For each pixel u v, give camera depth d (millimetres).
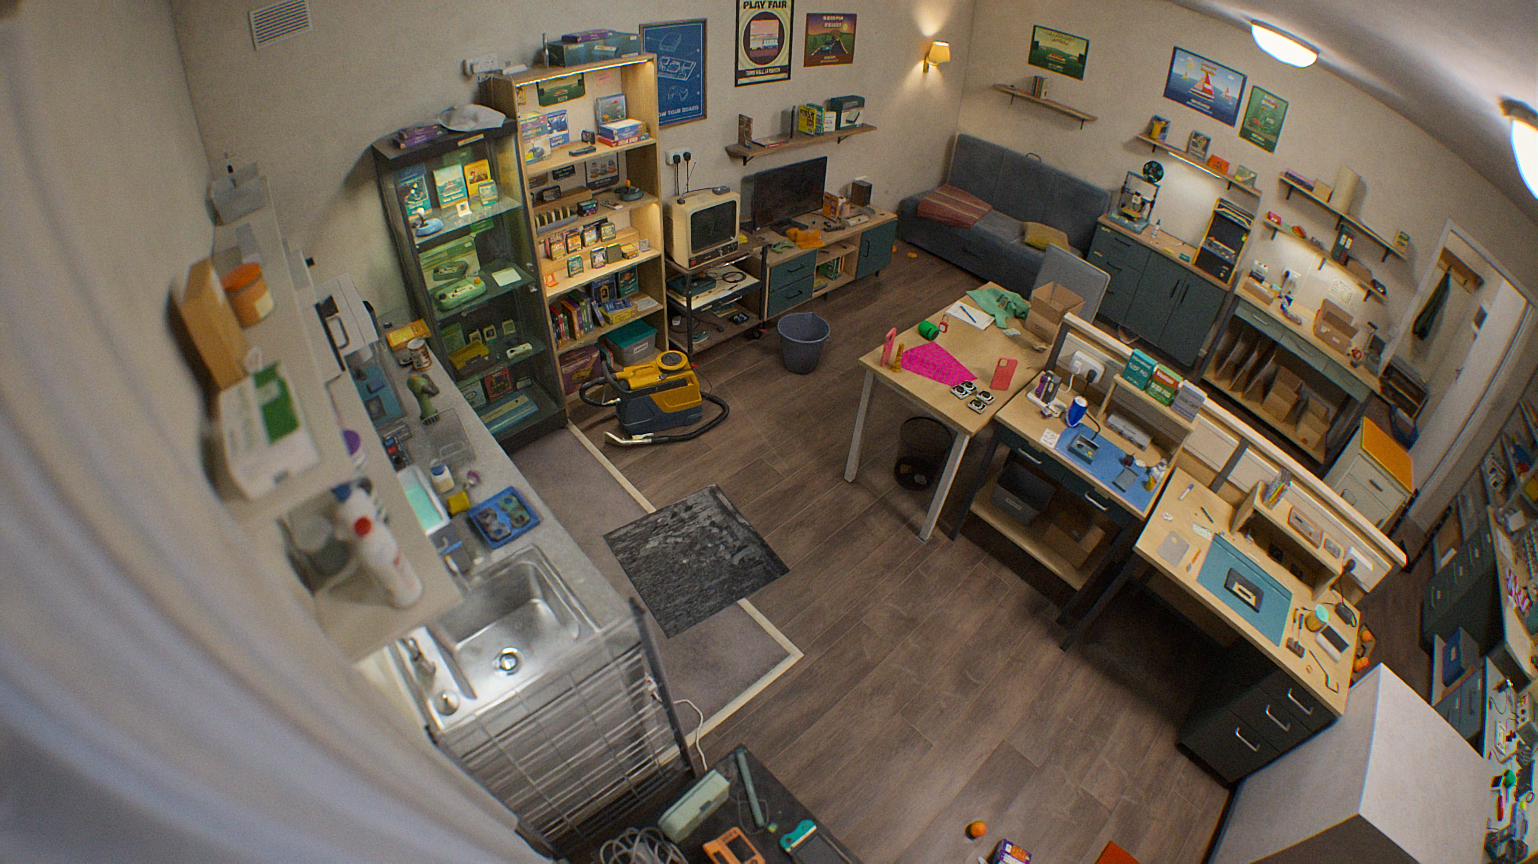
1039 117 4180
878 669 2277
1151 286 3684
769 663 2306
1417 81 777
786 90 3424
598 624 1487
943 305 4246
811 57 3380
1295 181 2612
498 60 2260
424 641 1420
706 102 3100
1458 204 1629
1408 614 2066
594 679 1419
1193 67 2953
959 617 2437
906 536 2758
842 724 2114
